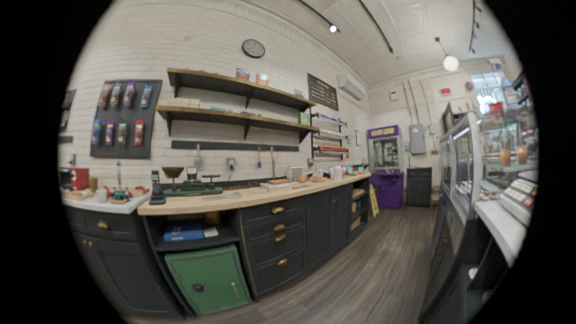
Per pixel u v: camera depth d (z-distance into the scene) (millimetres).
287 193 866
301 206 974
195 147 885
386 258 1031
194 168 737
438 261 432
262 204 770
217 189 804
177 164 797
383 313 402
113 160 393
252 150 1238
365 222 1823
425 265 683
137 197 416
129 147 503
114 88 306
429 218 1535
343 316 481
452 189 579
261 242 734
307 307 611
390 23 1170
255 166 1242
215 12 878
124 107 442
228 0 847
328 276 959
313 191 1018
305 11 1233
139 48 419
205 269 508
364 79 2943
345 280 869
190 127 876
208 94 969
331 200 1199
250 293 726
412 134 2473
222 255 598
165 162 730
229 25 1029
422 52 1502
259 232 743
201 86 877
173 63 715
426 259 752
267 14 1225
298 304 645
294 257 892
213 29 915
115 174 399
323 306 608
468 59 904
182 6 573
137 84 500
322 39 1800
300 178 1292
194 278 444
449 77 1592
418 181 2180
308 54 1870
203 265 508
